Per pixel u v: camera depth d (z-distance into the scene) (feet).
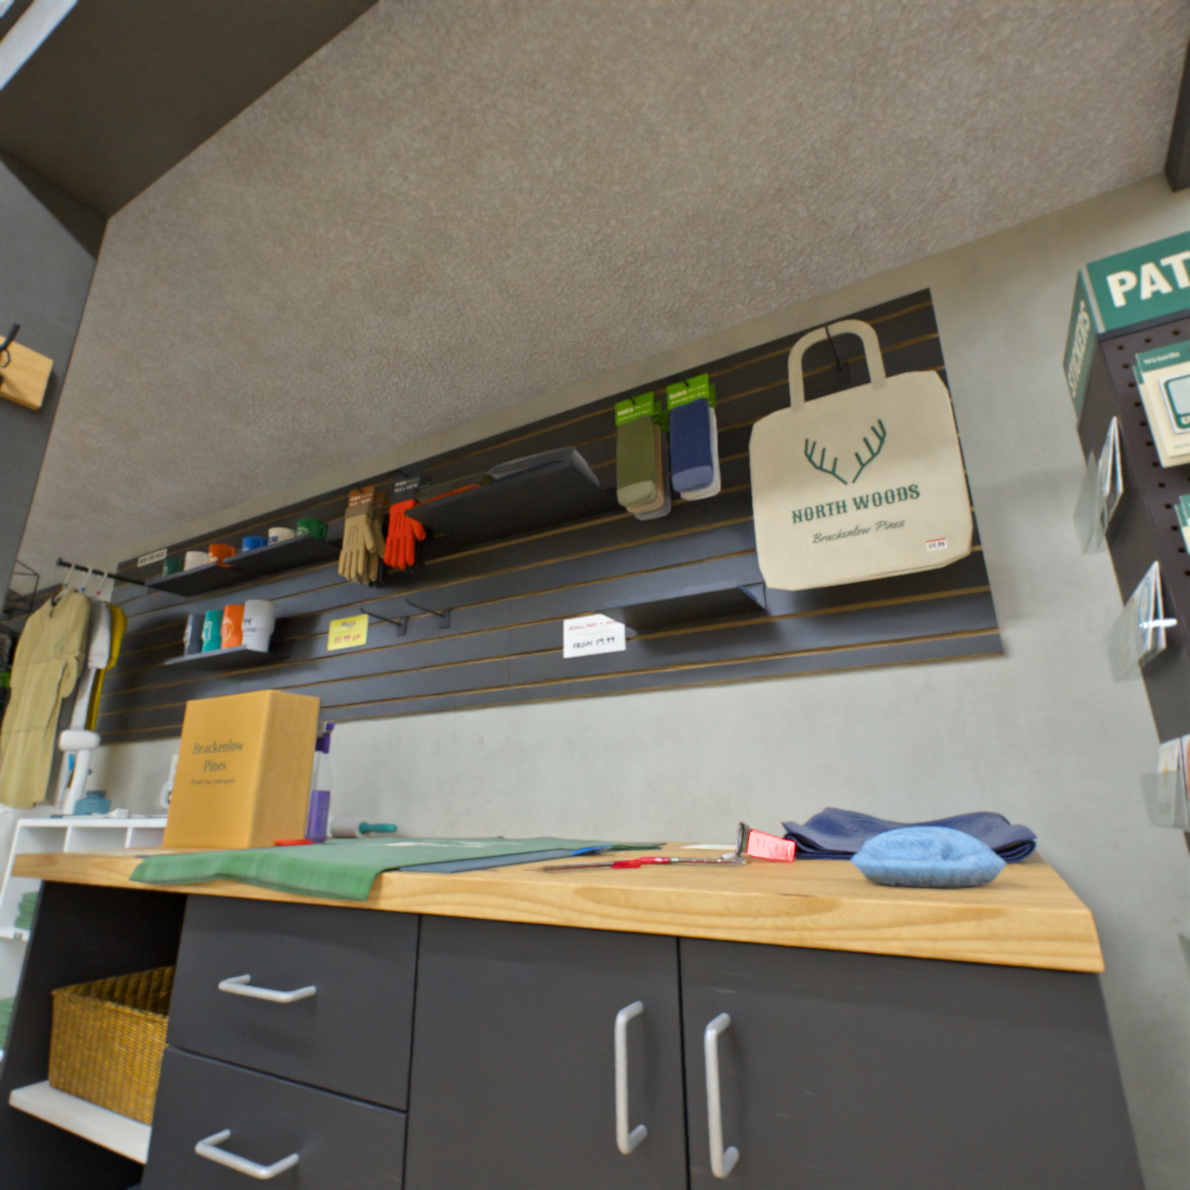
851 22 3.433
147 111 3.436
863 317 4.649
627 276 4.897
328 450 7.081
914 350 4.405
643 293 5.023
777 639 4.357
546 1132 2.059
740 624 4.554
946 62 3.564
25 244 3.646
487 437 6.316
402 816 5.624
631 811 4.616
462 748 5.494
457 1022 2.311
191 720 4.754
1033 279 4.205
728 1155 1.758
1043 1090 1.522
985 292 4.334
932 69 3.597
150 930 4.455
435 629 5.914
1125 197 4.062
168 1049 2.999
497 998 2.259
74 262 3.849
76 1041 3.696
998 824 3.128
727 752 4.389
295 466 7.390
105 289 5.317
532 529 5.621
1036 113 3.757
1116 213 4.064
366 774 5.957
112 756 8.152
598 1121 1.991
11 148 3.619
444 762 5.550
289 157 4.258
